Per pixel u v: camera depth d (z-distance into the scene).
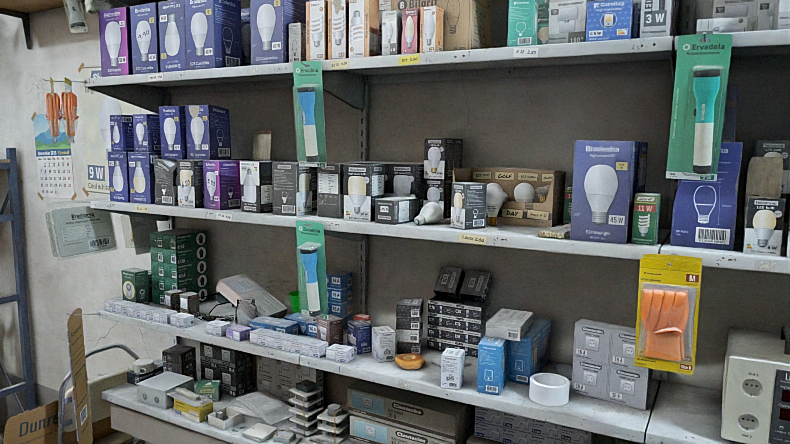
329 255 2.225
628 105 1.666
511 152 1.844
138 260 2.759
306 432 2.048
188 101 2.488
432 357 1.855
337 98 1.940
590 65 1.682
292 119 2.237
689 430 1.384
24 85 3.047
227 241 2.469
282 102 2.250
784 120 1.491
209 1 1.888
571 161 1.759
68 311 3.078
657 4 1.295
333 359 1.812
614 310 1.747
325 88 1.855
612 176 1.365
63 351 3.143
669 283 1.219
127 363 2.887
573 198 1.411
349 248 2.177
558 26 1.447
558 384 1.581
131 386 2.442
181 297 2.238
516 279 1.883
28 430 2.377
